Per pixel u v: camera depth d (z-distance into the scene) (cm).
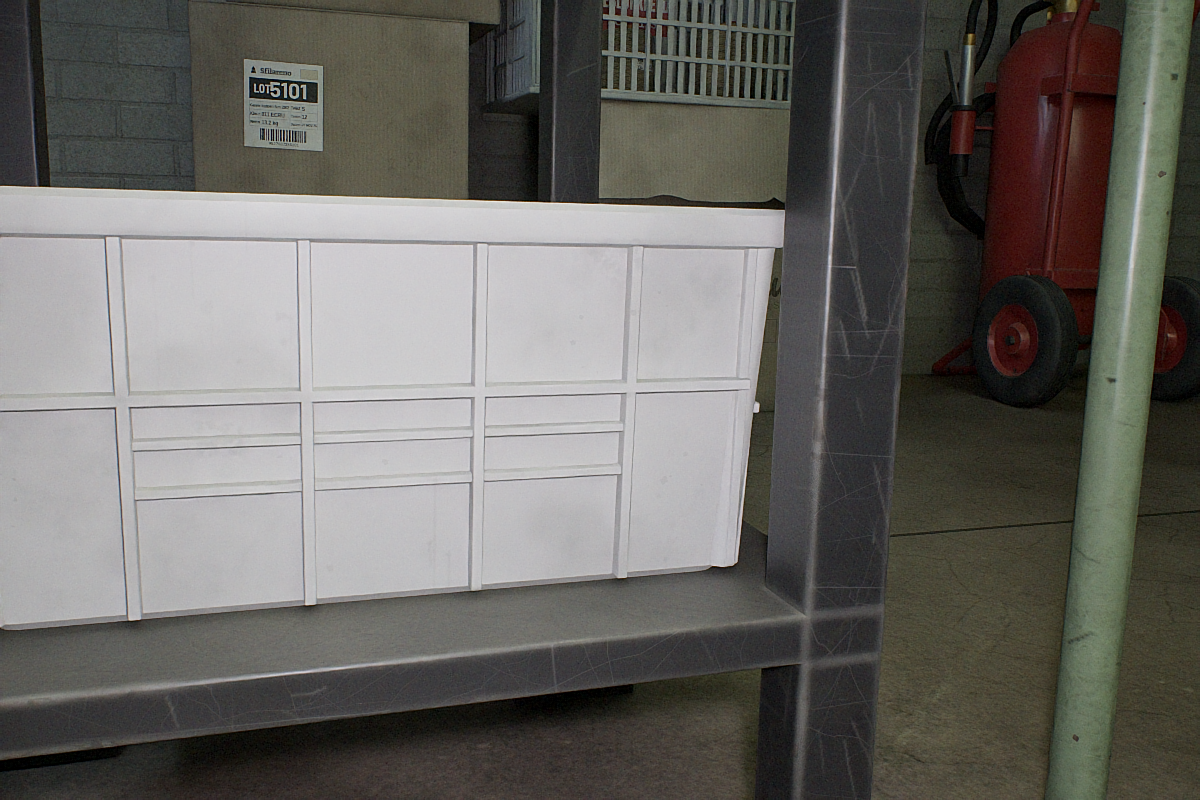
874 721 47.0
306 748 76.9
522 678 41.3
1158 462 180.8
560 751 77.4
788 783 46.9
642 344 46.5
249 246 40.5
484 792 71.6
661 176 201.7
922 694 88.4
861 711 46.7
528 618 43.9
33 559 40.6
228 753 75.9
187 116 226.5
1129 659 96.8
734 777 74.4
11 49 68.5
